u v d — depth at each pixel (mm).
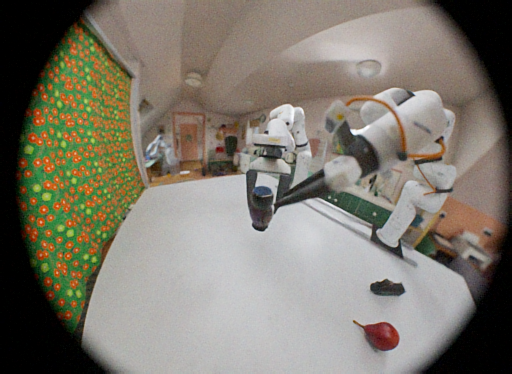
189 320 116
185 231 361
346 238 397
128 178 395
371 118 143
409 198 245
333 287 214
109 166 254
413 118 60
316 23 320
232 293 200
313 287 222
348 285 210
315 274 260
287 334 118
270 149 276
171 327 87
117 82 193
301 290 217
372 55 375
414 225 572
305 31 405
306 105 1684
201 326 112
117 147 303
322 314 151
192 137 5073
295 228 463
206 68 1208
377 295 154
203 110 2922
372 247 329
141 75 588
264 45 647
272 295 206
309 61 710
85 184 124
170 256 249
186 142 4959
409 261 200
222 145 3823
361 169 118
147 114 1463
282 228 459
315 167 1819
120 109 274
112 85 173
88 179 136
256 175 303
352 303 158
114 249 172
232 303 177
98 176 179
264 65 877
